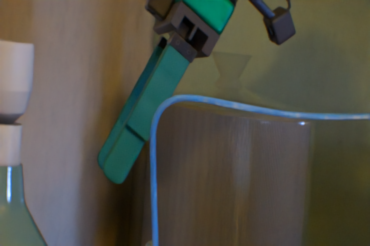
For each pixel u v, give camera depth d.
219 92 1.797
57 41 1.237
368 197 1.749
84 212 1.436
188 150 1.465
